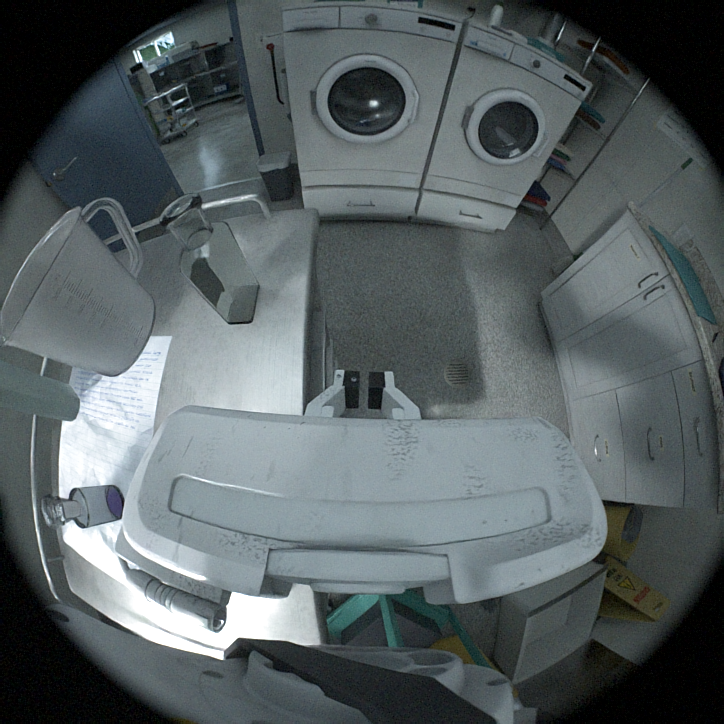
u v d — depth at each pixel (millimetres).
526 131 688
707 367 287
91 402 189
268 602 154
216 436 85
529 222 1641
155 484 62
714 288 342
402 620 540
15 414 340
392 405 126
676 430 415
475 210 1247
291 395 218
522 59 329
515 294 1346
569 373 1049
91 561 121
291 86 535
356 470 79
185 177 1619
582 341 951
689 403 369
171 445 78
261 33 409
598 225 1050
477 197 1166
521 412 1117
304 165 953
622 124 476
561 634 608
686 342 383
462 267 1367
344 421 98
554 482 71
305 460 81
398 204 1237
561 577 730
